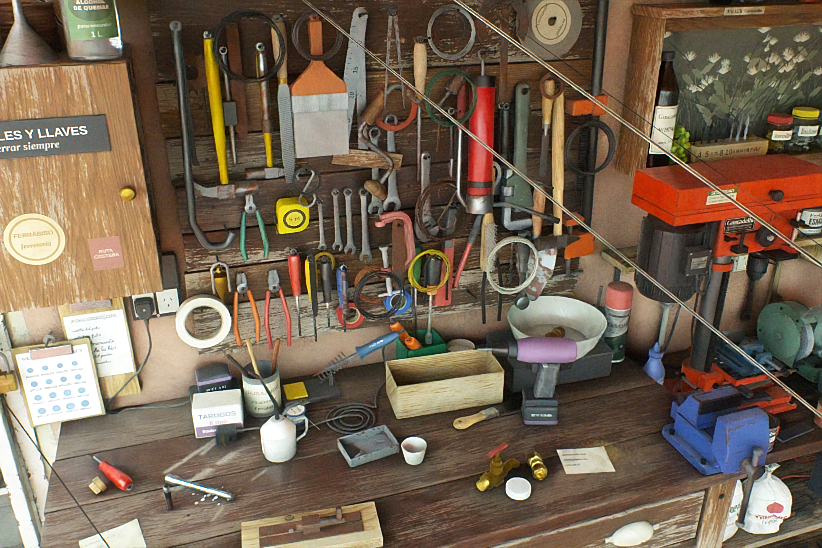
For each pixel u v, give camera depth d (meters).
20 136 1.138
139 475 1.433
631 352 2.092
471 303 1.799
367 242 1.603
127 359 1.579
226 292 1.577
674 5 1.625
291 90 1.385
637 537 1.460
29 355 1.487
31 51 1.127
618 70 1.708
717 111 1.835
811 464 2.158
